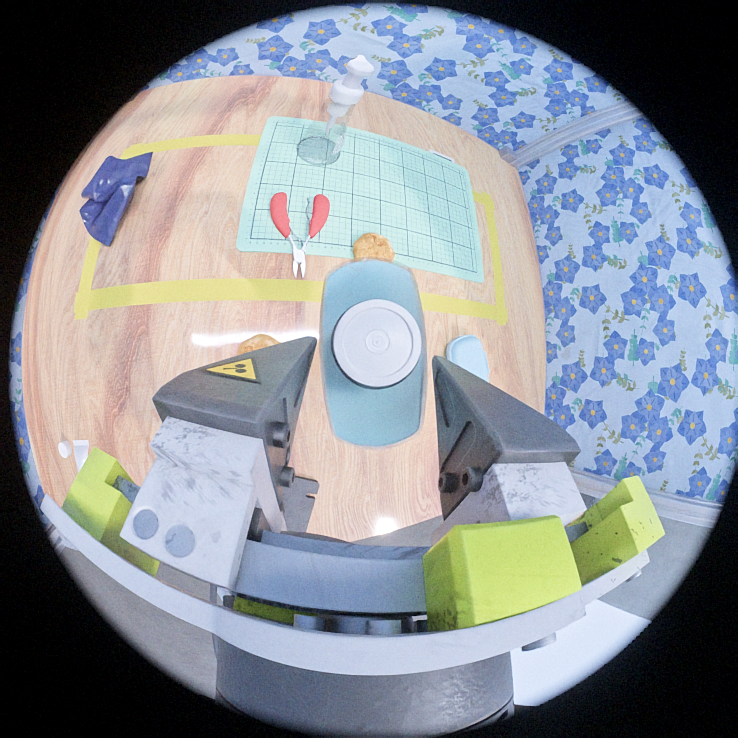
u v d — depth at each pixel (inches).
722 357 6.55
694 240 7.17
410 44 8.39
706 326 7.90
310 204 13.49
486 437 2.13
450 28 5.95
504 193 21.19
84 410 8.22
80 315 7.85
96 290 8.31
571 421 20.91
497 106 14.40
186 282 11.03
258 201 12.17
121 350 9.50
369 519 16.04
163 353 10.72
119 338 9.40
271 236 12.73
